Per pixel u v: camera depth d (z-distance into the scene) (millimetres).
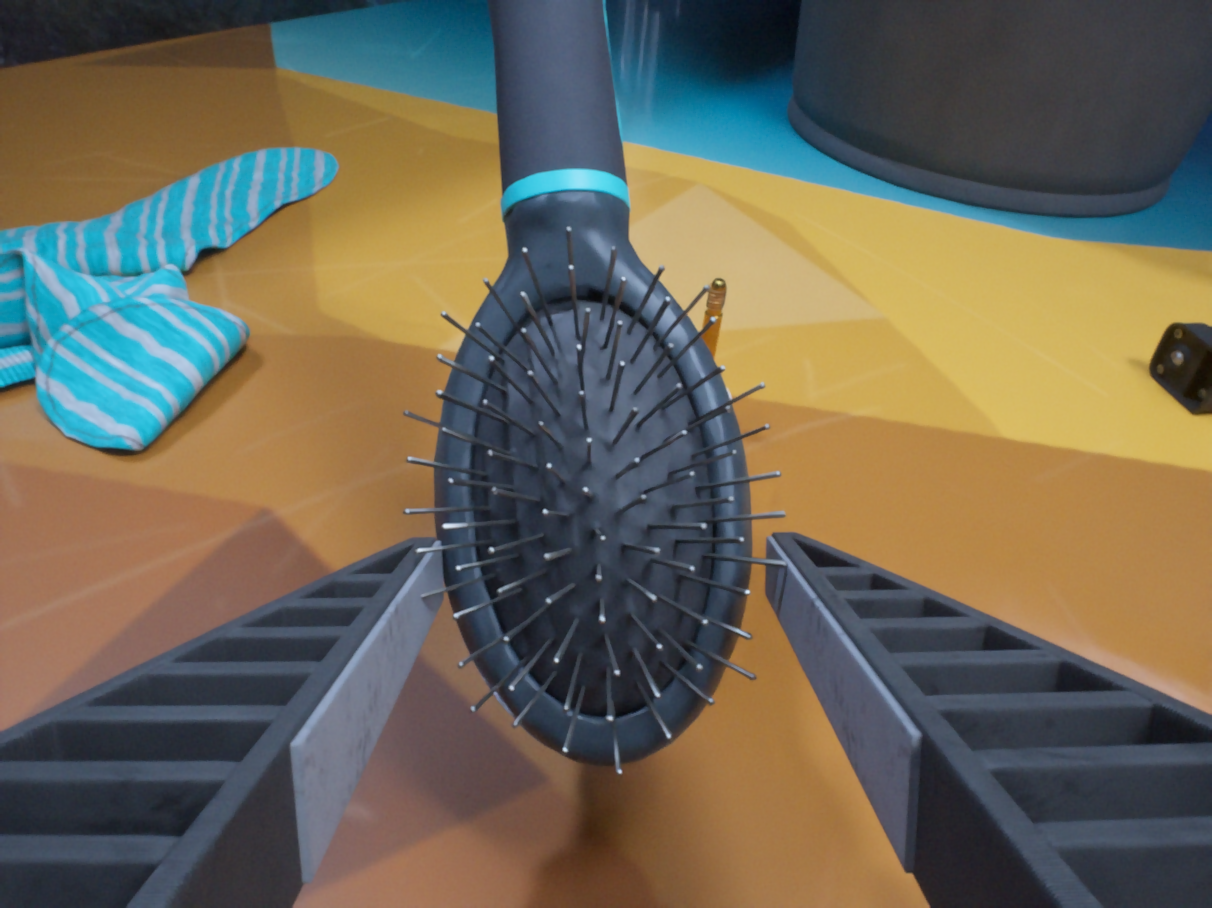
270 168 460
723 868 192
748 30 804
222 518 262
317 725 92
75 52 588
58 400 288
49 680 213
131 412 282
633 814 200
